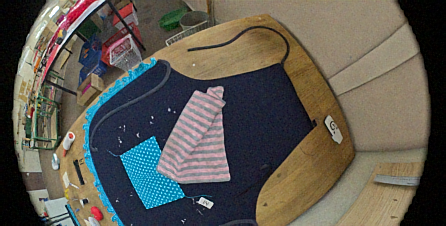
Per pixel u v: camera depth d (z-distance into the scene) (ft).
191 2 4.223
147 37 4.422
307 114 1.104
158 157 1.024
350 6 0.421
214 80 1.160
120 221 0.836
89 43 4.045
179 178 0.959
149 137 1.057
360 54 0.651
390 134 0.479
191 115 1.067
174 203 0.942
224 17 2.878
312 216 0.814
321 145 1.047
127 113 1.098
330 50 1.024
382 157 0.554
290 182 0.984
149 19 4.708
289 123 1.088
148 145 1.043
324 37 0.997
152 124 1.080
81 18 1.328
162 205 0.932
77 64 4.402
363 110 0.876
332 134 1.026
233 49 1.236
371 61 0.532
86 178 0.921
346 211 0.529
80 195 0.838
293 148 1.044
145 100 1.124
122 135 1.054
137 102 1.120
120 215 0.860
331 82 1.215
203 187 0.979
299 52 1.255
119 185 0.947
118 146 1.031
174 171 0.979
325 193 0.985
